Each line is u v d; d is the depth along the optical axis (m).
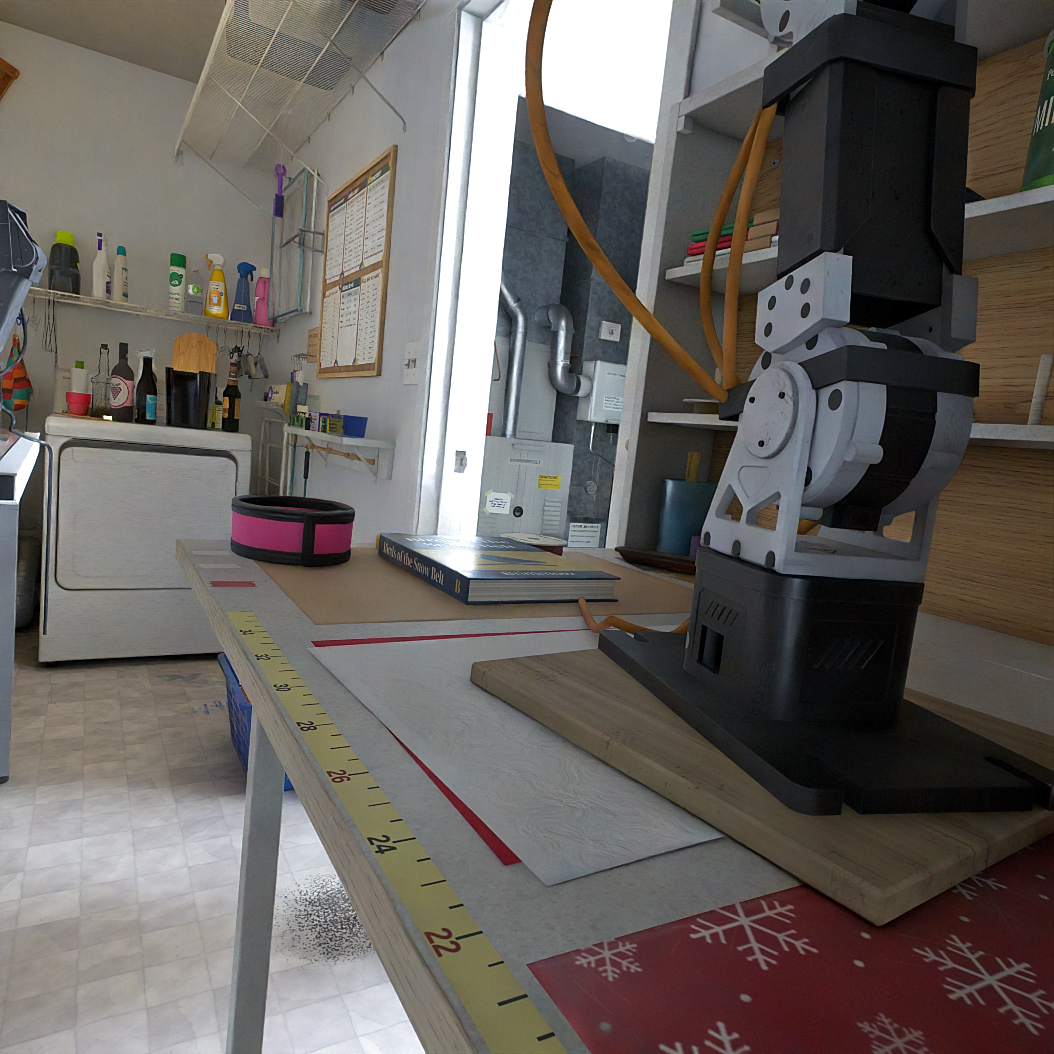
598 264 0.338
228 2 2.173
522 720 0.369
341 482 2.647
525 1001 0.189
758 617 0.345
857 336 0.330
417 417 2.017
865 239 0.334
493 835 0.263
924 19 0.346
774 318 0.355
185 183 3.562
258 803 0.779
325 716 0.350
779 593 0.337
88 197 3.393
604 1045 0.178
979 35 0.723
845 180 0.329
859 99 0.332
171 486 2.933
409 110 2.164
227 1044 0.827
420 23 2.106
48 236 3.346
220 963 1.451
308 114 2.938
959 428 0.327
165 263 3.571
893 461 0.326
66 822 1.866
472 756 0.323
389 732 0.340
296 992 1.397
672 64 1.161
